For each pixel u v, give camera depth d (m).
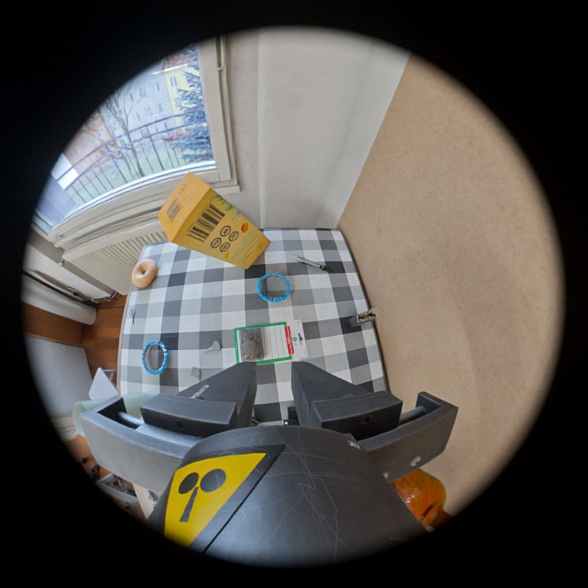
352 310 0.350
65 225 0.279
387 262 0.302
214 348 0.279
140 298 0.293
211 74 0.140
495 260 0.096
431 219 0.178
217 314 0.309
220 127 0.291
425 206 0.182
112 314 0.890
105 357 0.743
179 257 0.350
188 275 0.334
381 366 0.305
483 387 0.102
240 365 0.106
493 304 0.103
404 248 0.249
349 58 0.118
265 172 0.448
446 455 0.119
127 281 0.747
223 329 0.299
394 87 0.118
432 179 0.153
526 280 0.061
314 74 0.167
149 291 0.304
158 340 0.266
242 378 0.083
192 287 0.324
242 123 0.318
